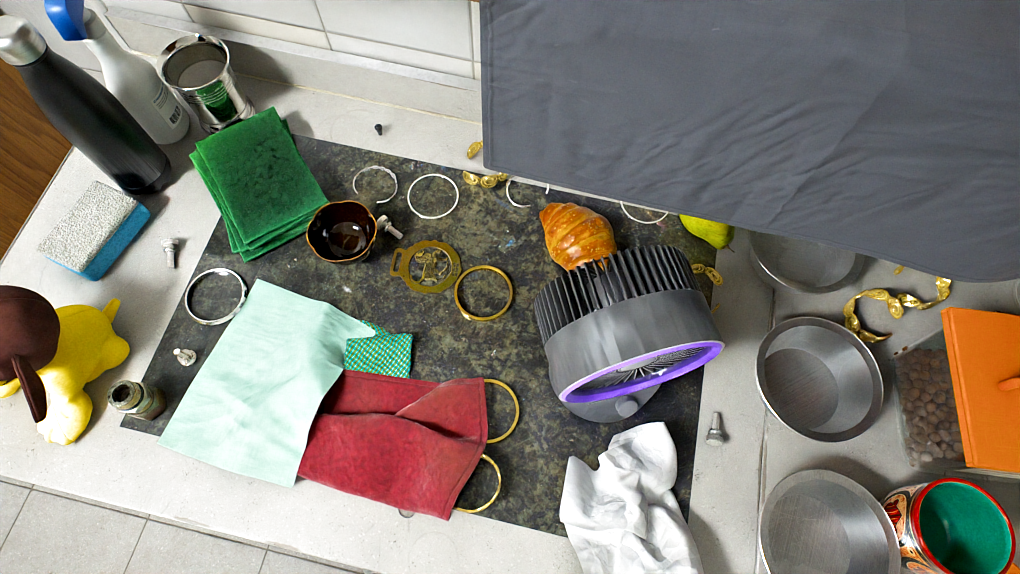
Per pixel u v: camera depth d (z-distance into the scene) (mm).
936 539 654
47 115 657
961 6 353
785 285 724
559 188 832
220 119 821
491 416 707
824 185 444
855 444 707
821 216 481
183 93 770
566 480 650
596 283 585
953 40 340
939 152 391
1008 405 598
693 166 460
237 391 702
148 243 782
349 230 776
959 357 616
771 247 803
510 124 466
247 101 864
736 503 678
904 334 762
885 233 480
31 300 610
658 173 477
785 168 436
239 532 652
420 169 836
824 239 507
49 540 1452
